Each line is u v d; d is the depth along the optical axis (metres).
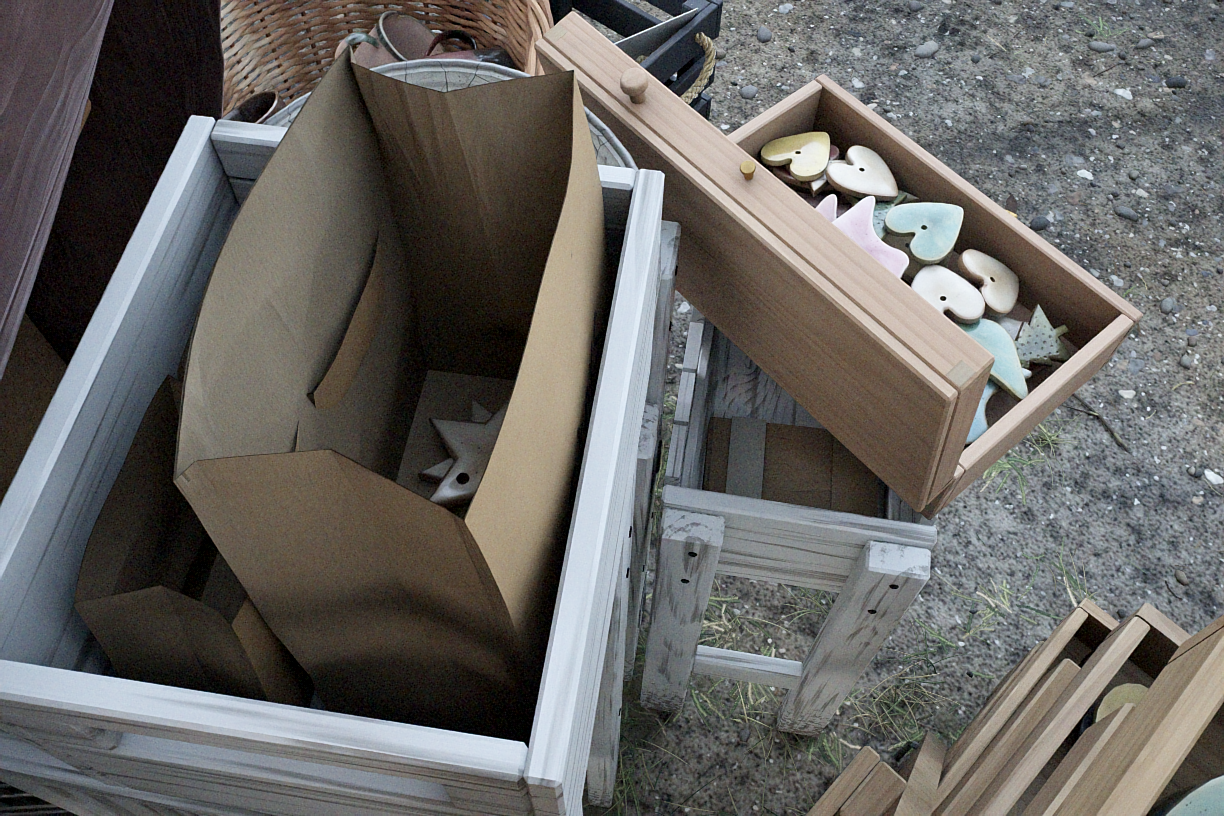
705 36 1.170
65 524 0.265
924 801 0.674
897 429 0.511
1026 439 1.115
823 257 0.464
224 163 0.320
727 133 1.333
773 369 0.616
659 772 0.942
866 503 0.719
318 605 0.260
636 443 0.361
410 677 0.298
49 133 0.266
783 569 0.707
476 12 1.143
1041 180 1.298
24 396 0.741
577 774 0.275
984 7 1.456
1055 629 0.922
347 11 1.167
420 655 0.292
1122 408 1.135
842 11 1.450
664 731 0.960
